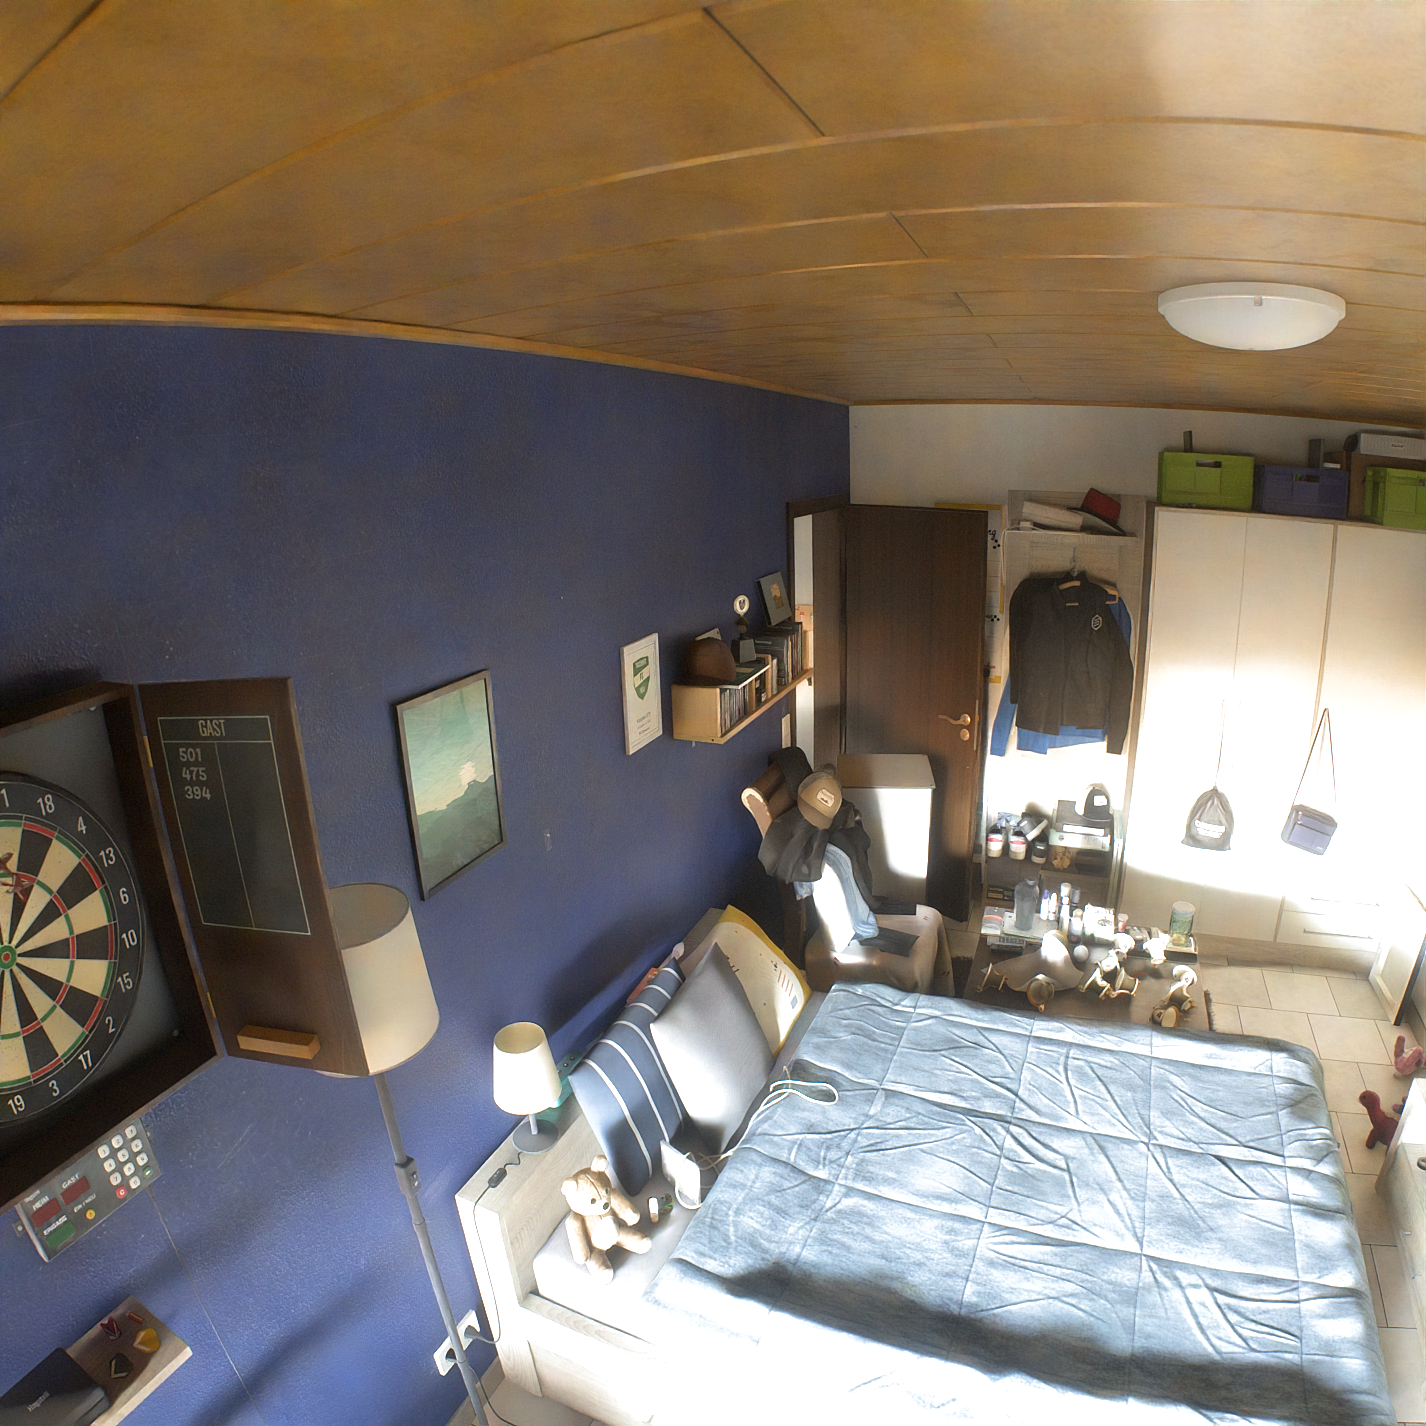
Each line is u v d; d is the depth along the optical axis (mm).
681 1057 2210
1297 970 3676
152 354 1051
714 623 3039
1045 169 755
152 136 509
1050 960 3067
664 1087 2249
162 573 1123
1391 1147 2305
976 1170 2065
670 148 721
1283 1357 1392
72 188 555
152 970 1131
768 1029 2620
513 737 2004
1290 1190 1825
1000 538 4326
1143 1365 1460
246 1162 1307
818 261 1210
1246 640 3475
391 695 1616
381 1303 1624
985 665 4535
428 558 1678
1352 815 3443
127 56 386
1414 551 3058
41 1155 900
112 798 1062
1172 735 3720
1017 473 4203
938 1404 1464
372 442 1496
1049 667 4089
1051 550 4215
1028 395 3784
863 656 4542
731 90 594
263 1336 1313
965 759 4173
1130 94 553
